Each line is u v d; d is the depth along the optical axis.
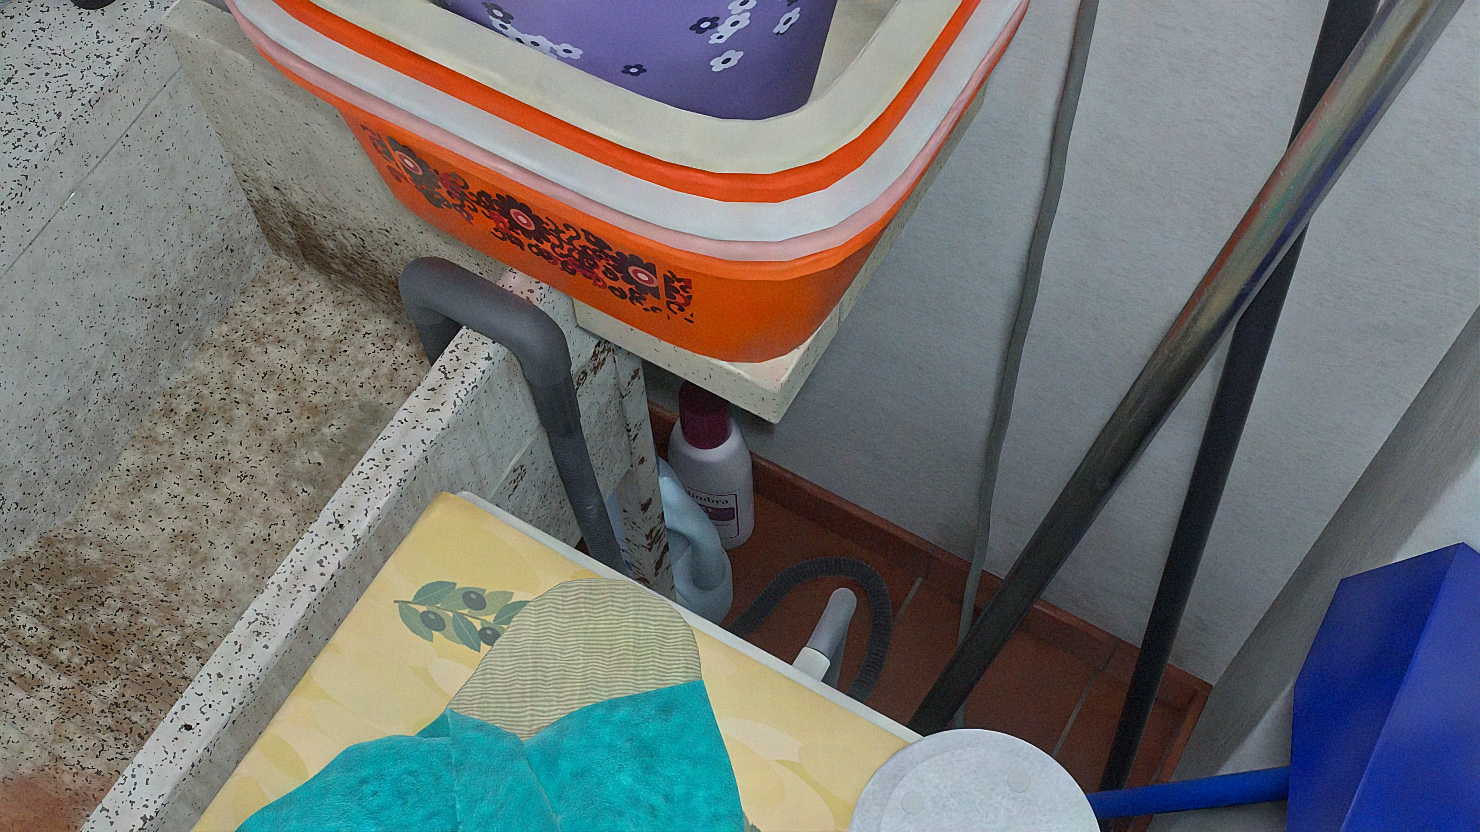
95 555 1.151
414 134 0.797
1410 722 0.666
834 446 1.582
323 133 1.055
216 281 1.227
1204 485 1.031
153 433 1.207
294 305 1.259
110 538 1.167
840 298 0.930
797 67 0.823
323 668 0.761
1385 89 0.562
